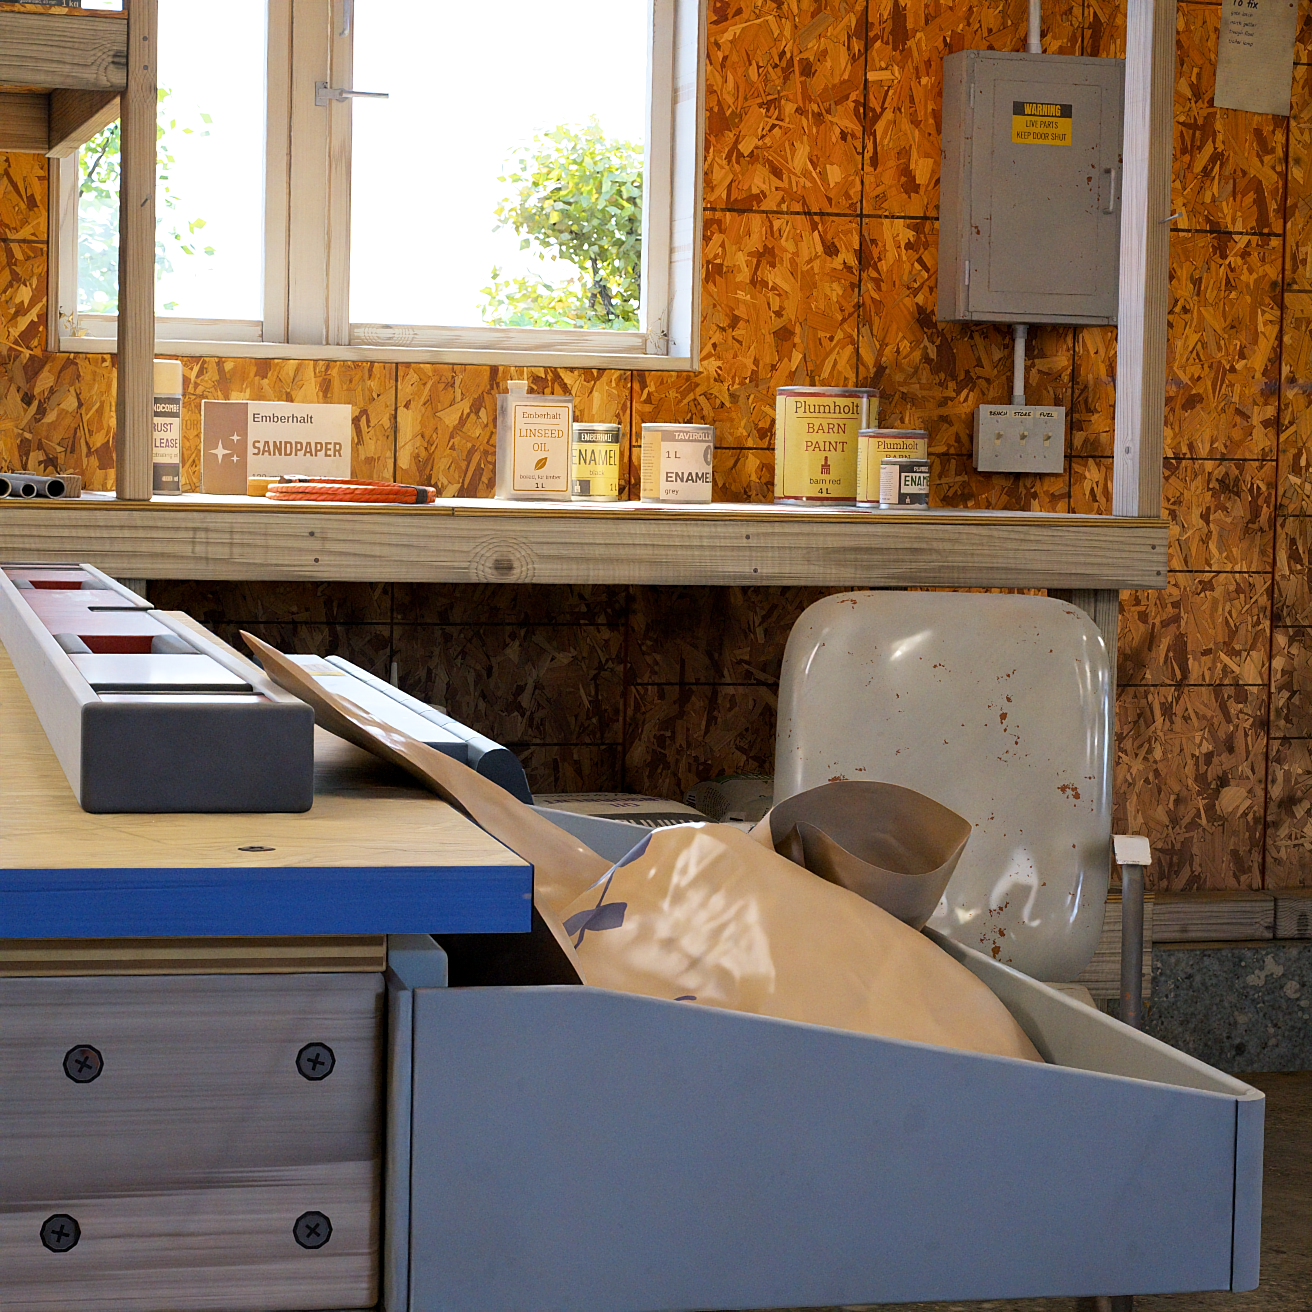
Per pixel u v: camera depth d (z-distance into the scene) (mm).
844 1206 848
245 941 819
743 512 4371
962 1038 997
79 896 794
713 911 1066
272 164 5316
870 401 5217
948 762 4243
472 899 815
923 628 4275
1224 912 5705
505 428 4920
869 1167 849
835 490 5193
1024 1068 856
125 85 4106
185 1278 821
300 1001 823
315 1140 826
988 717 4242
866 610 4287
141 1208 817
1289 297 5757
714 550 4364
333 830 882
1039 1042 1051
